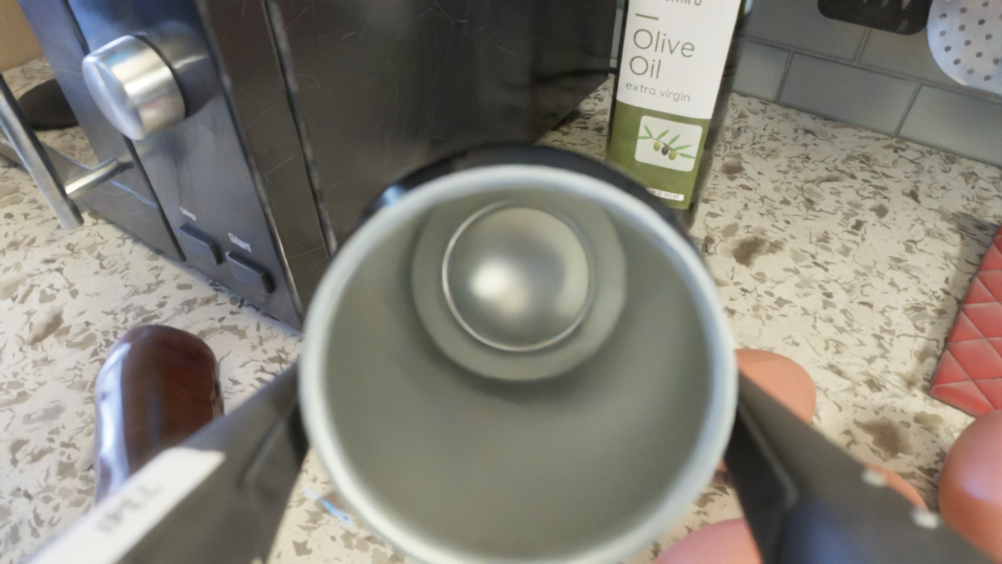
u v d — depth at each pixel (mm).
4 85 307
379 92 337
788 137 548
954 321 390
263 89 275
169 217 380
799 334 388
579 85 544
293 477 95
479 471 133
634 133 407
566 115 576
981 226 461
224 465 81
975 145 514
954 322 388
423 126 381
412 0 330
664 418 121
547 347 202
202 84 268
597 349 195
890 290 415
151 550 67
